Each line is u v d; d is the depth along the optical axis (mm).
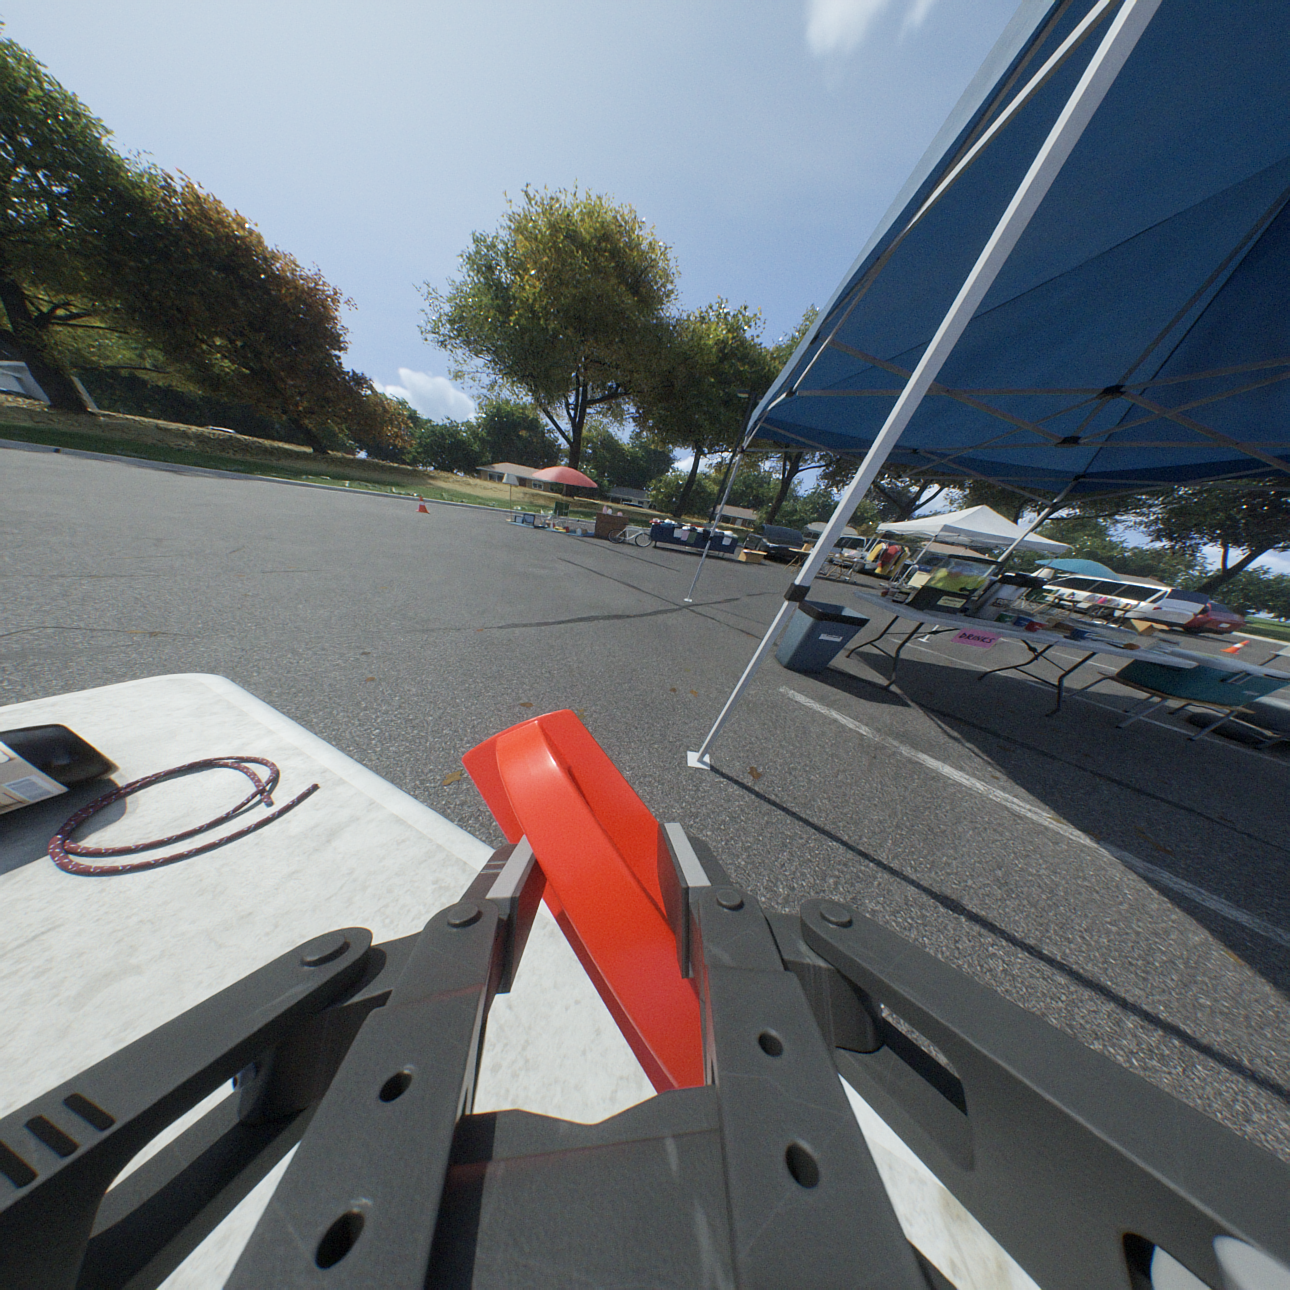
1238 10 629
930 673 2834
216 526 3543
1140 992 790
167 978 185
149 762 302
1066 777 1634
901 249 1110
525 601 2860
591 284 14777
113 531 2803
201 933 204
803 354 1657
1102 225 1163
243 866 240
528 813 87
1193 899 1070
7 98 8433
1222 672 2040
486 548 4991
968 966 782
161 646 1426
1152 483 2408
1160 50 665
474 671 1653
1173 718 2773
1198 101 807
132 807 264
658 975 69
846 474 24879
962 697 2425
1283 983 866
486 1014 55
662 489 49355
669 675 1971
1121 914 977
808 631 2163
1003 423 2426
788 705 1863
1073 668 2276
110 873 224
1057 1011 728
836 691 2154
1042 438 2528
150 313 12042
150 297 11724
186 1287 119
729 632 2992
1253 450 1635
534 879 80
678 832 96
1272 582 40999
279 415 15719
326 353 15218
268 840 258
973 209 994
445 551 4287
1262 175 1244
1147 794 1610
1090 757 1873
